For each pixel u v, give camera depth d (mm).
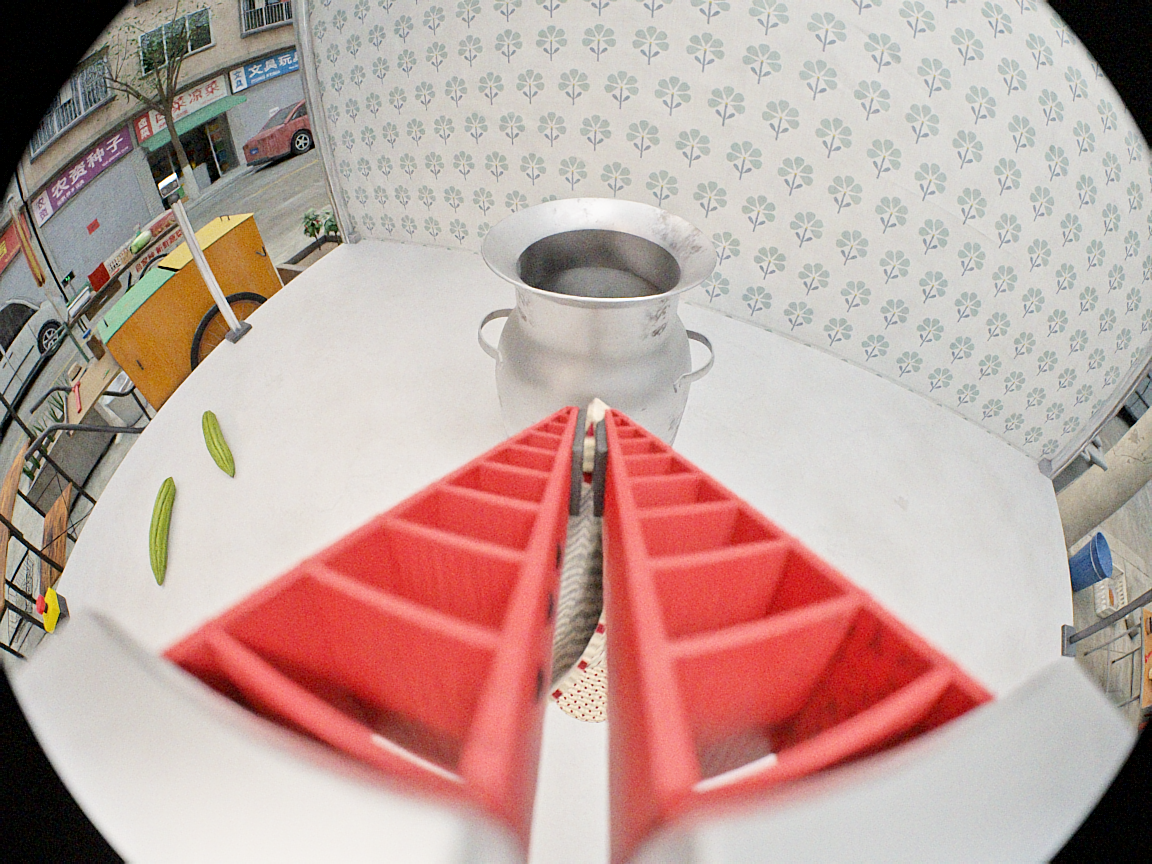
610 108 477
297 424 516
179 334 1095
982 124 226
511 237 258
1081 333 292
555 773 282
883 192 395
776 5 261
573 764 288
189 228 438
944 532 425
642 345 251
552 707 323
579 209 284
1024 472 486
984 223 326
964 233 358
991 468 493
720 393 570
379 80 518
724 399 563
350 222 859
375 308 690
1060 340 334
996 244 332
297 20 365
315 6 357
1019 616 322
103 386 761
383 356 605
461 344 621
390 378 575
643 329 240
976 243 355
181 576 346
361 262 814
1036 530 407
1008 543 401
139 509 392
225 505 423
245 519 415
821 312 590
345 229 855
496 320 660
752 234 550
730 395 568
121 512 380
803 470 491
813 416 549
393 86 526
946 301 449
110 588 293
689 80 401
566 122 518
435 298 704
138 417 1490
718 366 605
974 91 199
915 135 306
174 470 448
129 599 297
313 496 446
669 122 464
